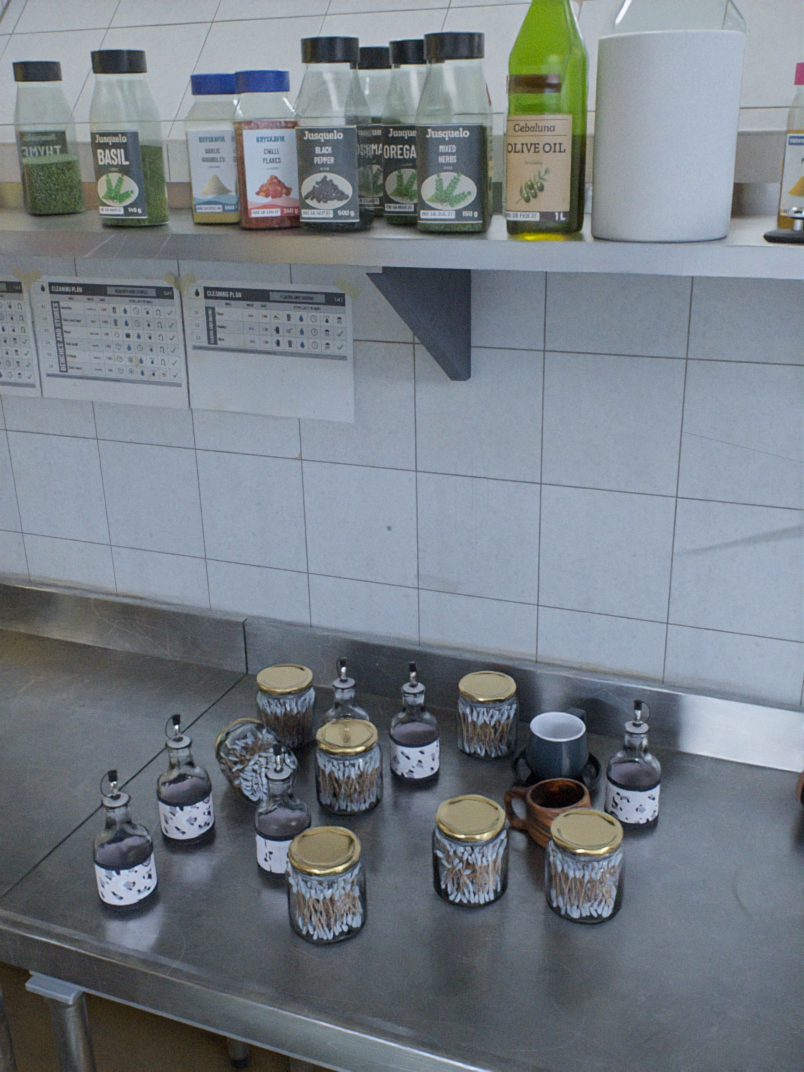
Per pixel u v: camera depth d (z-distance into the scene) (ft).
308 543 6.016
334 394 5.621
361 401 5.592
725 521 5.106
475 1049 3.747
